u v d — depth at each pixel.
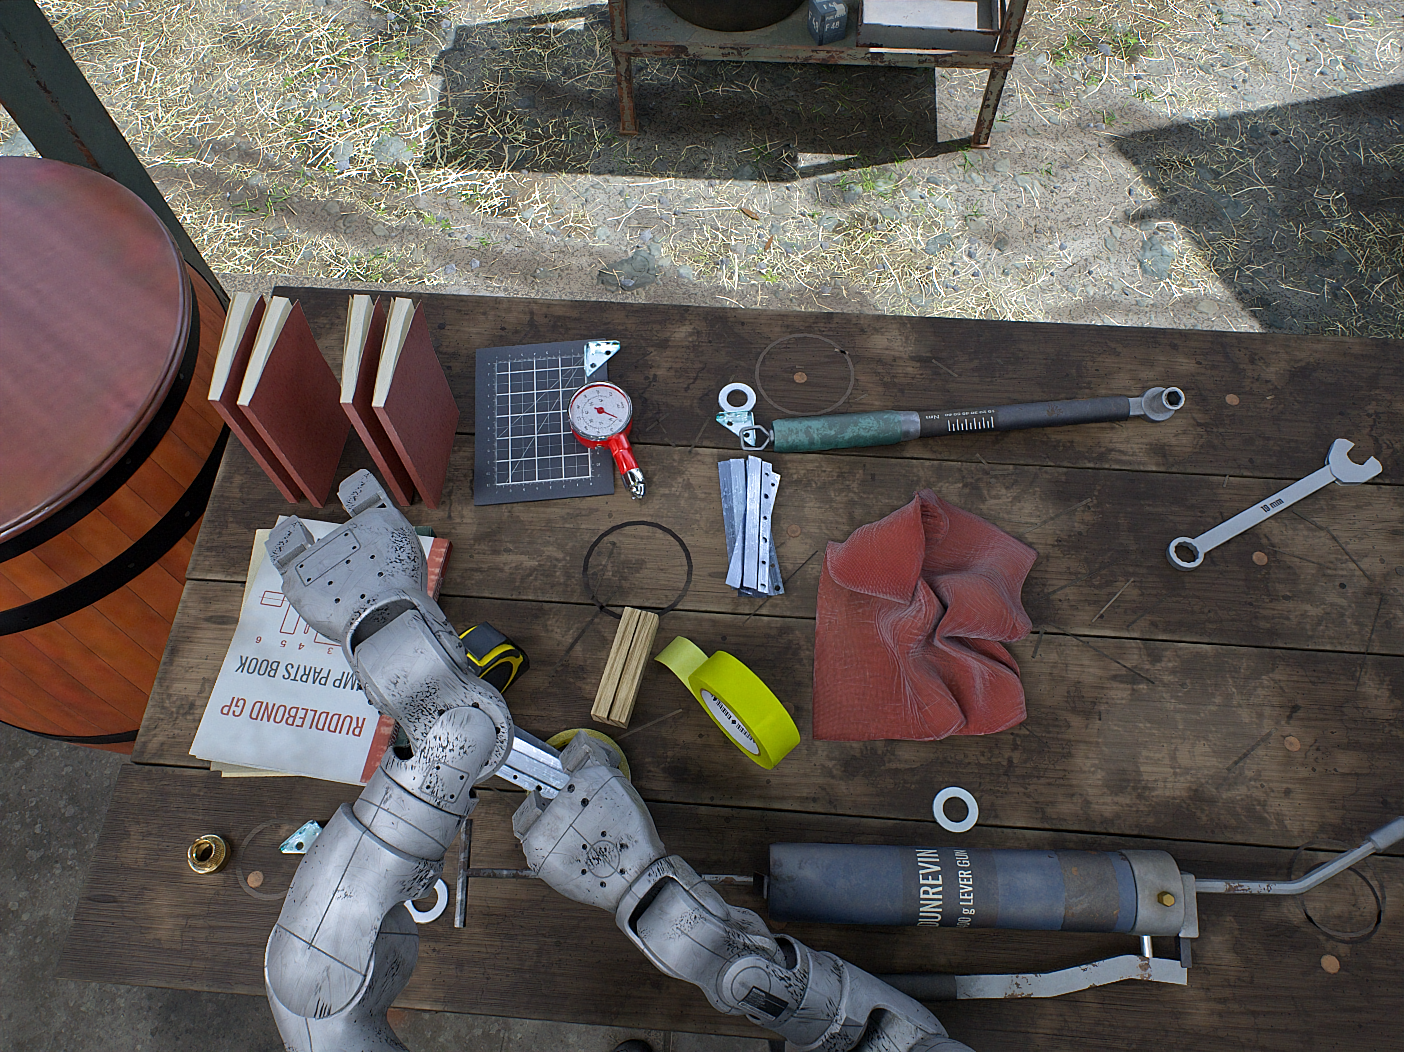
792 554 0.975
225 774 0.894
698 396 1.054
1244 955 0.815
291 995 0.567
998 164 2.333
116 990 1.620
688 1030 0.801
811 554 0.975
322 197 2.335
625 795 0.725
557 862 0.721
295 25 2.586
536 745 0.882
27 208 1.160
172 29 2.590
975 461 1.016
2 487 1.004
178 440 1.111
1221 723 0.896
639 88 2.463
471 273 2.231
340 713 0.878
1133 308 2.147
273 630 0.912
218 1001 1.609
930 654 0.918
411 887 0.583
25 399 1.048
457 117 2.435
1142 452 1.014
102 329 1.084
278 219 2.310
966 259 2.217
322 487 0.999
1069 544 0.973
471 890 0.850
